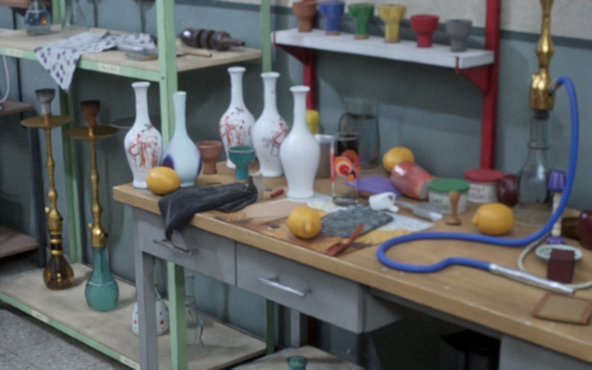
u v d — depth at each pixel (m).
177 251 2.919
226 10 3.640
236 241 2.777
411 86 3.080
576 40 2.610
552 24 2.654
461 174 3.010
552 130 2.732
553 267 2.243
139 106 3.043
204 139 3.904
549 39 2.484
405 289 2.316
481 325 2.225
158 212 2.985
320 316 2.587
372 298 2.487
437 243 2.530
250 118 3.201
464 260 2.373
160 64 3.280
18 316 4.484
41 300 4.349
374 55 2.966
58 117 4.327
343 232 2.619
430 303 2.267
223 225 2.770
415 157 3.133
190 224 2.881
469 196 2.826
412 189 2.831
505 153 2.871
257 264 2.731
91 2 4.262
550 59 2.498
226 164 3.280
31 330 4.338
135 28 4.073
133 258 4.456
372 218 2.692
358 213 2.733
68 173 4.609
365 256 2.475
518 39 2.748
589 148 2.656
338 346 3.592
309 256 2.538
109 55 3.549
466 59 2.736
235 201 2.859
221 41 3.471
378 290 2.445
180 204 2.889
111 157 4.410
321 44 3.118
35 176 4.861
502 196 2.754
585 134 2.655
